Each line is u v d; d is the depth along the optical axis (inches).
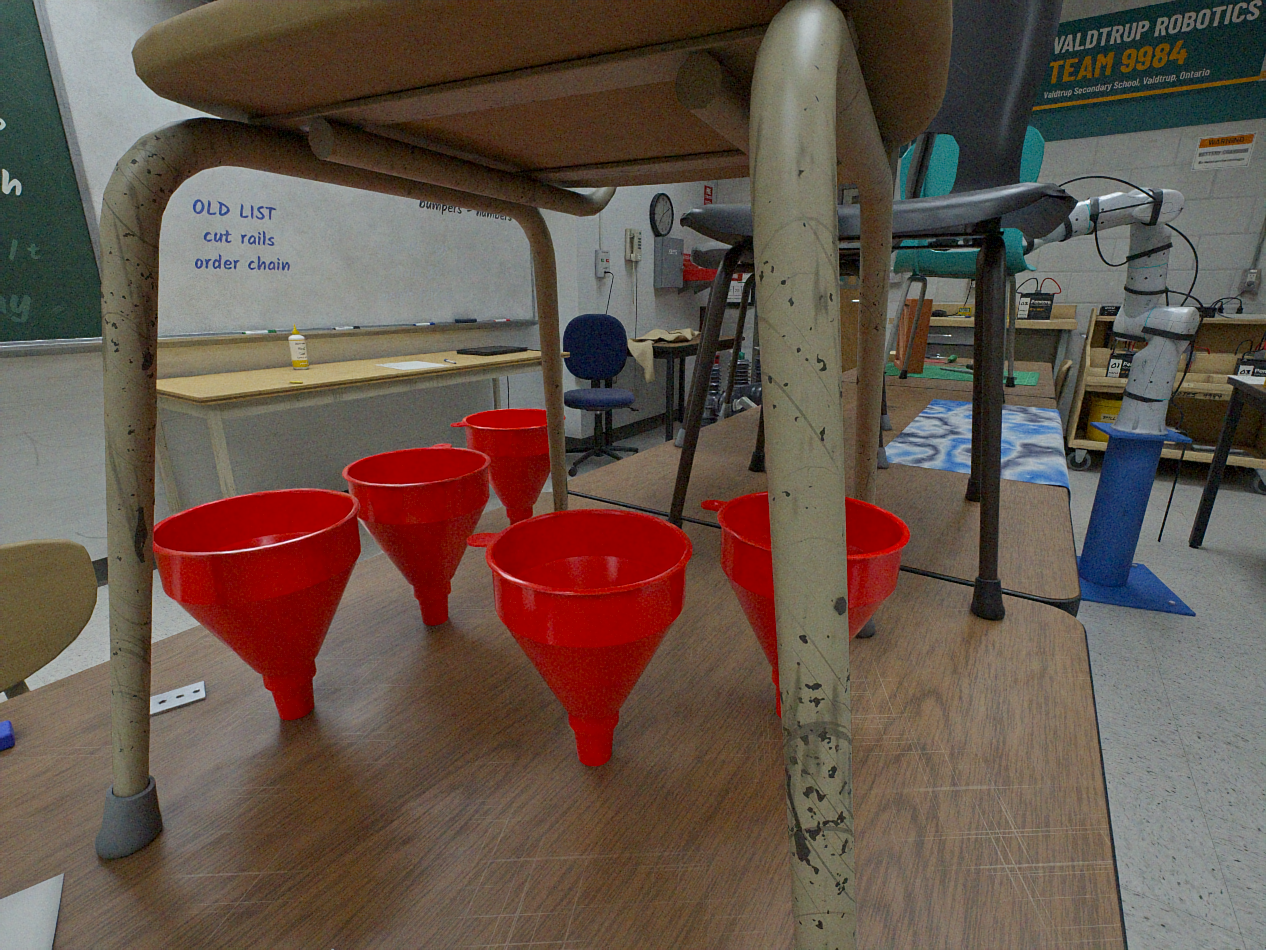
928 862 13.57
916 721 18.05
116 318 10.98
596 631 12.90
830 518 6.07
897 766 16.32
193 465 95.50
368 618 23.68
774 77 5.81
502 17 7.24
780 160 5.70
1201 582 89.69
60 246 78.26
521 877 13.20
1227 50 131.42
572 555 17.44
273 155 12.54
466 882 13.08
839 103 8.35
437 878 13.17
